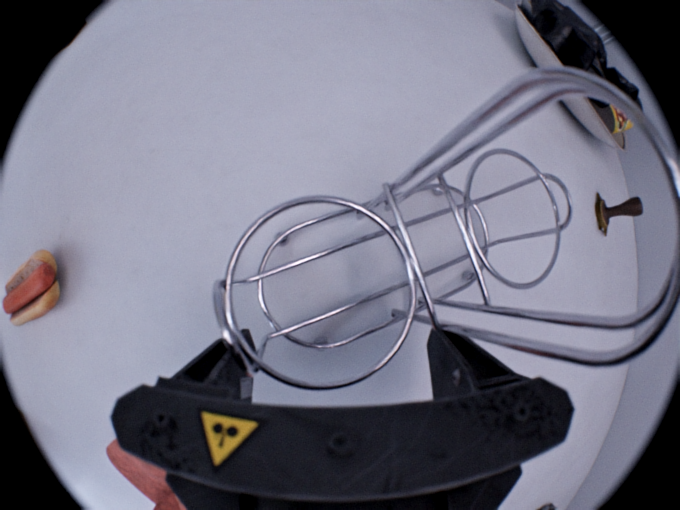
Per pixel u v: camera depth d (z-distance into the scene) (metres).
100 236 0.140
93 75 0.131
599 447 0.269
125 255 0.145
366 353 0.173
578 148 0.249
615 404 0.274
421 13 0.209
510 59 0.234
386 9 0.199
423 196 0.188
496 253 0.199
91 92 0.133
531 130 0.224
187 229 0.155
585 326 0.053
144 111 0.149
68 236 0.131
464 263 0.192
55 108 0.116
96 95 0.135
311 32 0.180
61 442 0.100
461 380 0.084
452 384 0.091
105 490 0.107
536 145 0.223
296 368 0.164
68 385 0.120
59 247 0.128
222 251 0.159
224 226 0.160
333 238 0.173
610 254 0.253
